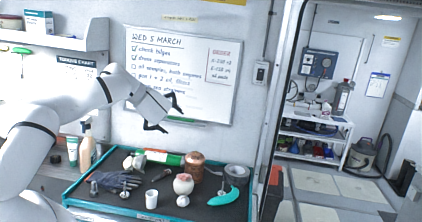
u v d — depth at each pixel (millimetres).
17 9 1377
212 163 1489
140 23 1319
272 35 1258
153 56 1353
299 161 3715
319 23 3473
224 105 1386
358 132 3851
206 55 1318
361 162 3613
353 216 2778
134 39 1339
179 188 1180
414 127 3243
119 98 783
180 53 1331
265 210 2277
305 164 3658
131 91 898
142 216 1095
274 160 3662
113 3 1306
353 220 2721
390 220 2780
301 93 3705
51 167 1444
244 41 1282
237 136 1439
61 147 1586
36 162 571
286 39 1252
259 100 1362
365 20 3394
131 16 1314
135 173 1332
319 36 3503
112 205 1116
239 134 1434
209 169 1387
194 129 1459
